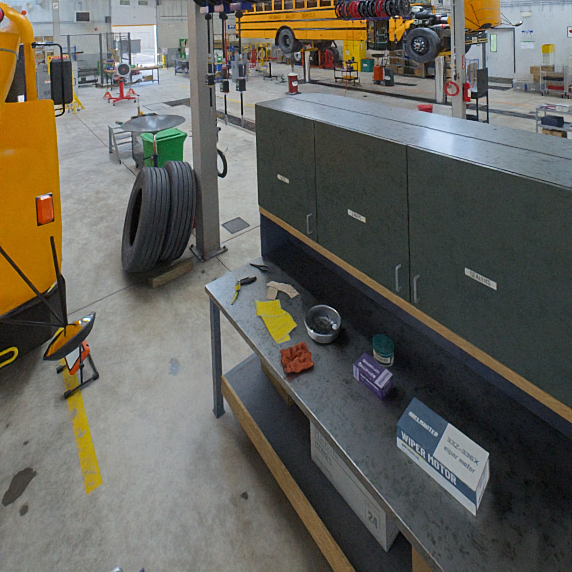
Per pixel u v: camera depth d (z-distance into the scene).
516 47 13.433
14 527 1.917
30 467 2.178
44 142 2.410
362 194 1.931
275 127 2.510
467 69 14.119
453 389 1.719
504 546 1.207
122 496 2.031
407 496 1.339
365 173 1.909
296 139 2.339
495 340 1.437
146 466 2.167
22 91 4.708
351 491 1.790
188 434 2.330
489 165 1.444
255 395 2.352
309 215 2.240
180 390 2.612
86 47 20.413
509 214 1.378
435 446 1.416
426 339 1.990
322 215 2.179
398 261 1.773
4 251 1.988
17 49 2.191
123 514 1.956
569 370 1.252
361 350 1.935
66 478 2.120
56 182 2.405
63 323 1.962
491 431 1.541
